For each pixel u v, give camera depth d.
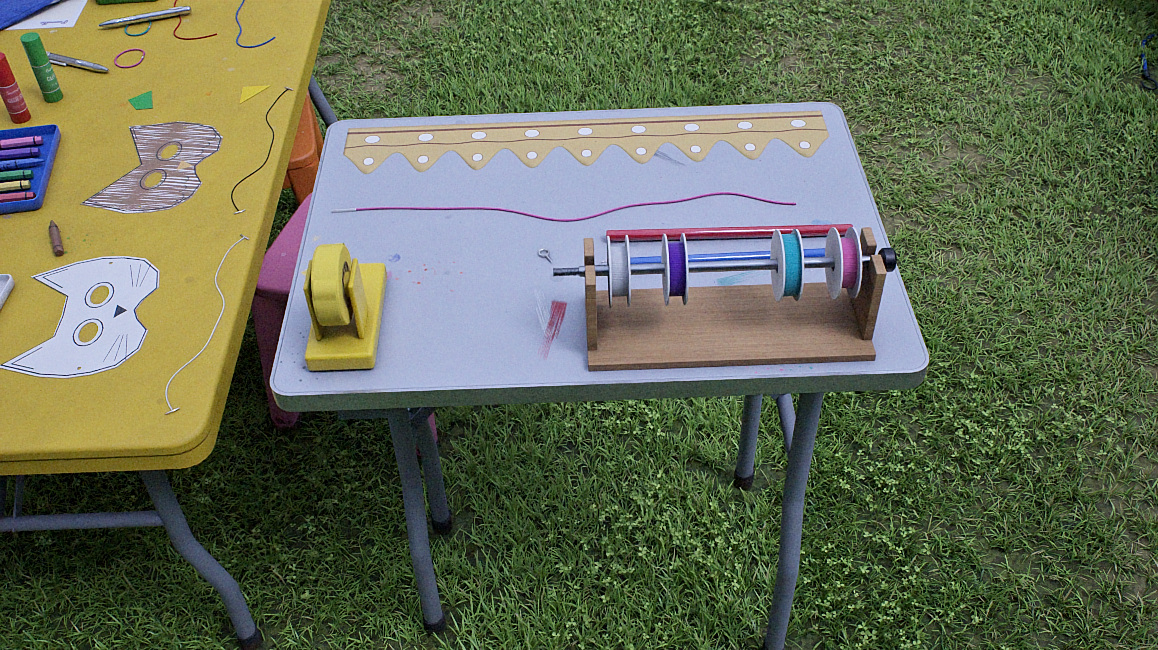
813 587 1.576
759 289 1.086
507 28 2.682
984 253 2.071
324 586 1.583
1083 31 2.591
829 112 1.314
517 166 1.255
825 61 2.548
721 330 1.048
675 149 1.270
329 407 1.029
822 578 1.576
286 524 1.678
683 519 1.661
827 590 1.533
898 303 1.080
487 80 2.537
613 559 1.616
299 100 1.624
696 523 1.659
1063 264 2.017
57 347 1.240
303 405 1.027
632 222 1.179
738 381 1.019
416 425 1.364
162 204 1.420
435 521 1.637
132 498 1.721
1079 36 2.566
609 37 2.631
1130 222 2.120
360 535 1.655
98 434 1.149
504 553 1.629
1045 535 1.618
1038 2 2.713
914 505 1.668
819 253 1.120
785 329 1.046
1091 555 1.584
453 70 2.551
